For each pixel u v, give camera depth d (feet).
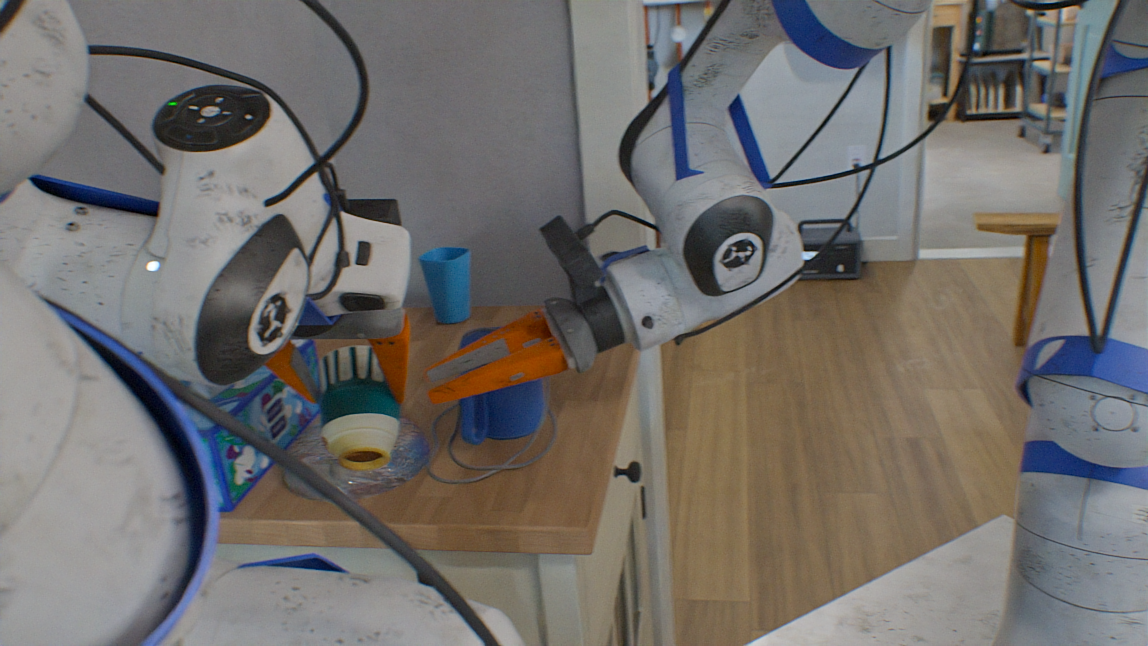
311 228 2.028
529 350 2.792
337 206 2.108
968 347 10.366
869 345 10.625
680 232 2.600
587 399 3.536
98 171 3.009
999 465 8.072
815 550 7.160
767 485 8.067
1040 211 14.936
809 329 11.195
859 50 2.221
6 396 0.677
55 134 1.210
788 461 8.409
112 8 3.085
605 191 4.527
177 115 1.797
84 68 1.239
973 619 2.853
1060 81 23.194
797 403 9.442
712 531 7.498
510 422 3.248
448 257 4.445
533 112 4.494
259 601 1.150
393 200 2.502
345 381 2.779
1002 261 12.889
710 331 11.380
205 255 1.744
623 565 4.118
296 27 4.363
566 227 2.849
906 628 2.839
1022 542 2.302
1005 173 17.348
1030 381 1.914
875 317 11.381
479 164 4.637
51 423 0.717
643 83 4.552
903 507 7.600
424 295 4.964
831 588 6.729
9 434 0.677
